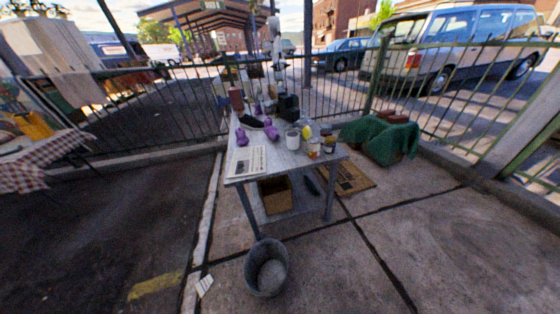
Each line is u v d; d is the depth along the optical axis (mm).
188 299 1039
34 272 1240
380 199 1553
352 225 1354
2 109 1505
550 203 1278
